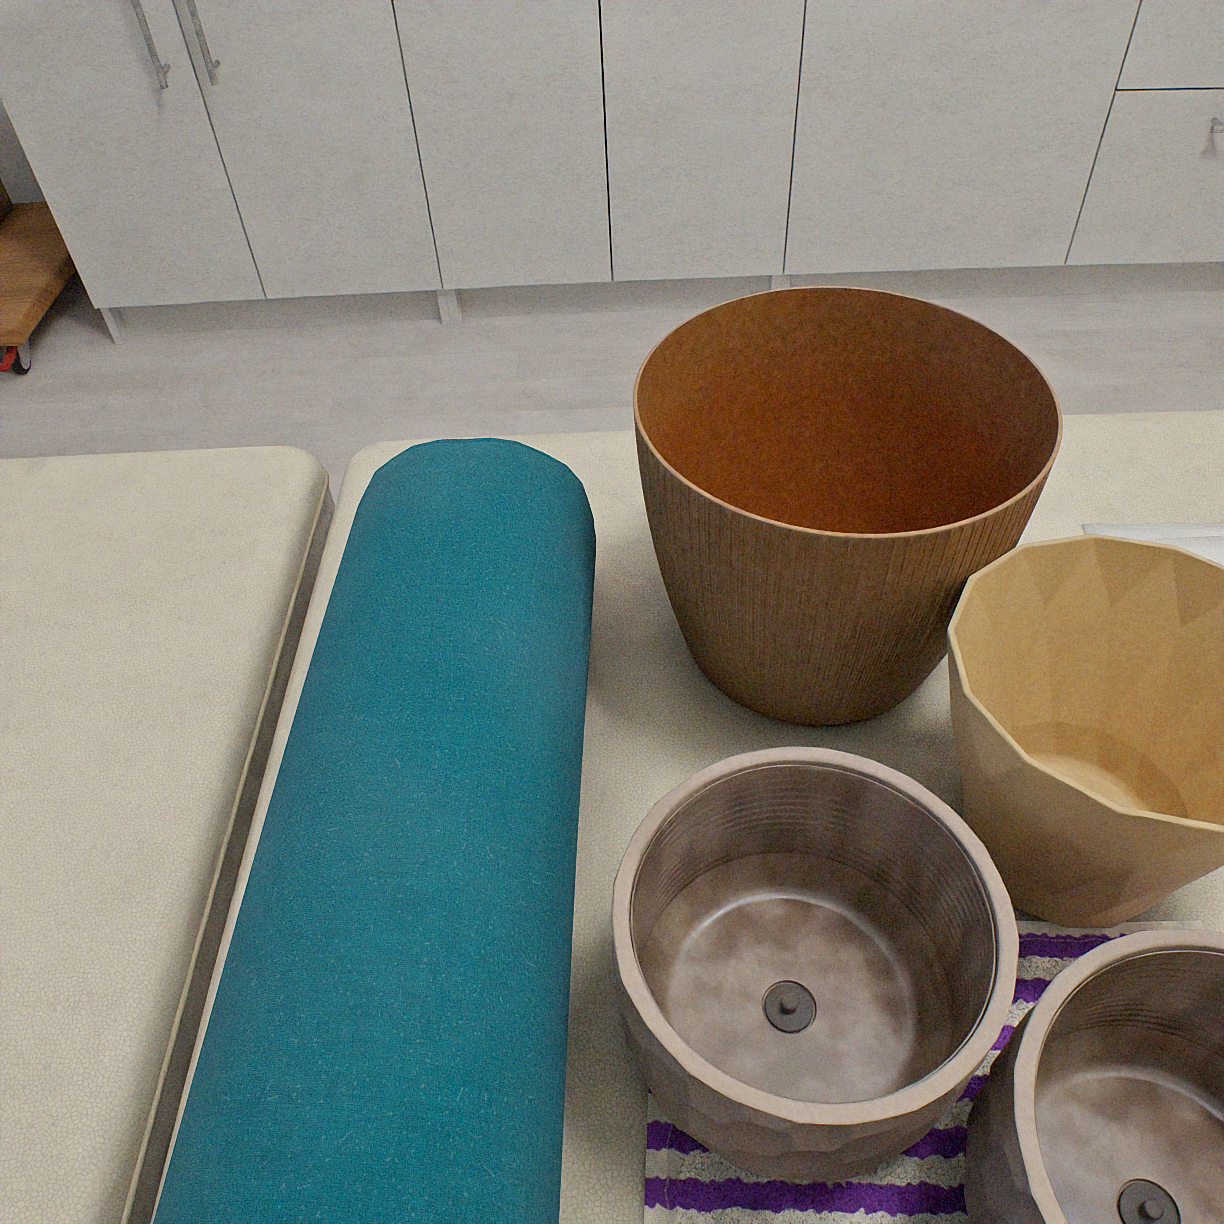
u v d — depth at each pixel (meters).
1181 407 1.698
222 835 0.516
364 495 0.518
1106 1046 0.383
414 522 0.473
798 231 1.805
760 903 0.438
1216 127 1.625
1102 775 0.486
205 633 0.587
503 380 1.832
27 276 1.947
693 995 0.412
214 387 1.860
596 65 1.594
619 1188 0.380
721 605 0.453
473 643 0.419
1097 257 1.843
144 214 1.765
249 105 1.631
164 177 1.716
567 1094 0.404
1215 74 1.603
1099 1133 0.368
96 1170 0.395
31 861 0.487
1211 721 0.436
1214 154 1.700
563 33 1.558
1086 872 0.383
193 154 1.688
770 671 0.476
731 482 0.579
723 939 0.428
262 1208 0.276
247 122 1.651
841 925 0.429
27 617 0.602
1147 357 1.802
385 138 1.675
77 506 0.672
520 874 0.364
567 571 0.479
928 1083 0.303
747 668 0.485
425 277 1.865
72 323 2.047
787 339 0.534
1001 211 1.778
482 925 0.342
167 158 1.692
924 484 0.555
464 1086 0.307
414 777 0.372
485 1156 0.298
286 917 0.343
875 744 0.514
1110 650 0.460
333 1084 0.298
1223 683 0.431
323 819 0.367
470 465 0.499
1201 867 0.359
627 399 1.775
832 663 0.456
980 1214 0.334
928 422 0.537
